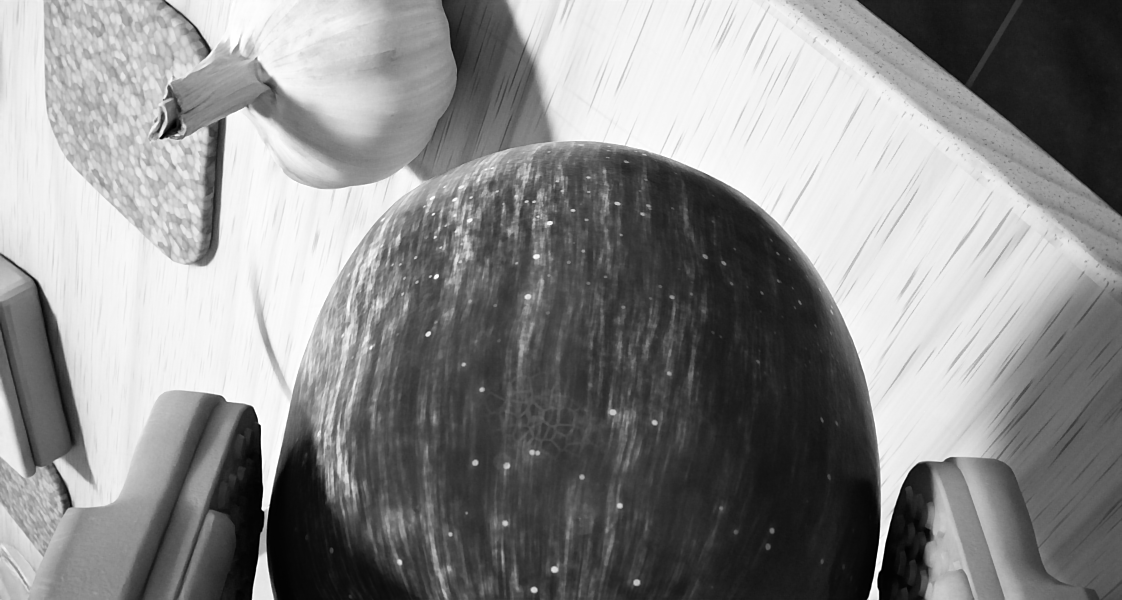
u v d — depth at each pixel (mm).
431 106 294
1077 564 259
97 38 416
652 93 283
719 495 139
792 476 144
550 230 155
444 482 139
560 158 167
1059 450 252
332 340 162
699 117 278
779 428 146
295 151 297
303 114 290
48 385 562
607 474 138
